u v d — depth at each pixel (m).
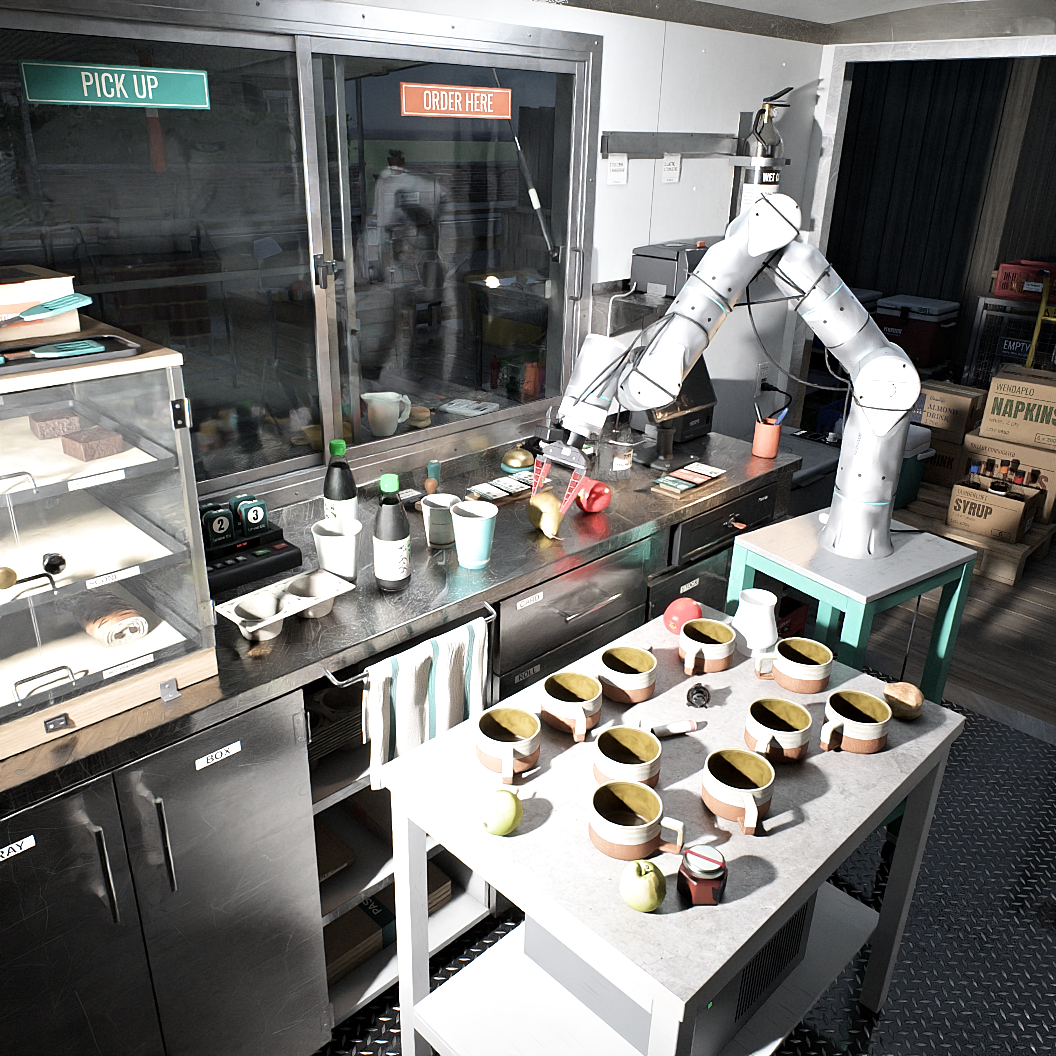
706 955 1.154
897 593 1.849
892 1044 1.864
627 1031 1.592
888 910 1.814
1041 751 2.769
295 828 1.515
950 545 2.015
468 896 2.066
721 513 2.184
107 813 1.257
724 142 2.539
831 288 1.844
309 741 1.468
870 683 1.737
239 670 1.406
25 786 1.161
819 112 2.833
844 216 6.018
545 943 1.703
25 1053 1.280
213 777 1.365
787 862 1.305
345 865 1.784
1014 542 3.818
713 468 2.231
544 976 1.721
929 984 1.998
